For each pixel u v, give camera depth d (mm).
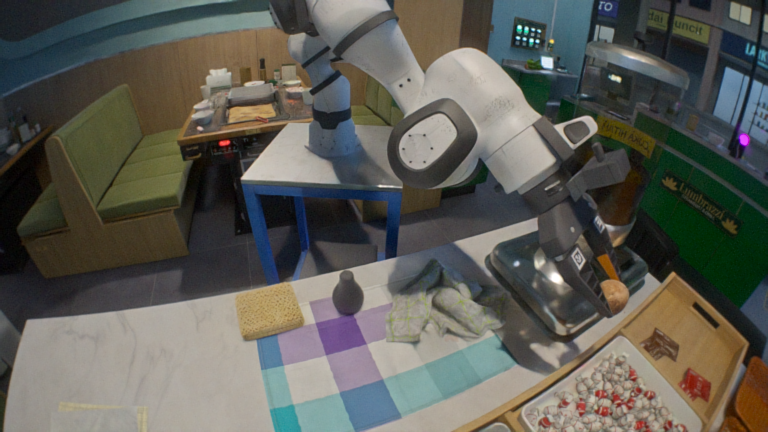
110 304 1248
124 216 1388
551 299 516
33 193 1519
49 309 1063
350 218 2123
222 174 2523
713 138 1183
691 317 464
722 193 1148
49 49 1378
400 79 466
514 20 3081
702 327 436
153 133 2237
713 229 1219
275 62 2419
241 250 1770
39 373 263
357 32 381
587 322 493
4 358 518
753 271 956
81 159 1190
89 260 1350
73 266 1304
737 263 1063
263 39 2273
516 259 606
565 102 2145
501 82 322
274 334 476
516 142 314
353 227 2043
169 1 1730
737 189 1060
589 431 307
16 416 164
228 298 526
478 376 434
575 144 308
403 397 402
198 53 2097
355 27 381
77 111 1774
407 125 349
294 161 920
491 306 546
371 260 1347
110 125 1579
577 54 3455
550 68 3444
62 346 333
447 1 1728
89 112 1322
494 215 2250
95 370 327
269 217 1966
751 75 1516
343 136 950
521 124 313
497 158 331
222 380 388
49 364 290
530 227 775
